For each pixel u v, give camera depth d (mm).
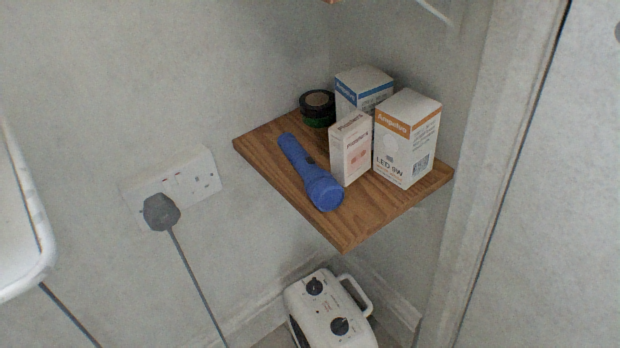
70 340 735
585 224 493
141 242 719
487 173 563
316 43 726
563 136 463
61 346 730
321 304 889
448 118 592
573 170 473
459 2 485
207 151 664
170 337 902
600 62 398
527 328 666
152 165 652
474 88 531
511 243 606
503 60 460
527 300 635
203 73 624
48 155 549
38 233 237
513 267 626
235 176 773
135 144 616
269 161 671
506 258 630
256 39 649
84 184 600
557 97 448
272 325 1102
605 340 549
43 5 462
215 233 819
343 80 611
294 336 1045
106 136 583
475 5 476
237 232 858
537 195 529
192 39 586
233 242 866
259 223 886
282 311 1095
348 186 617
